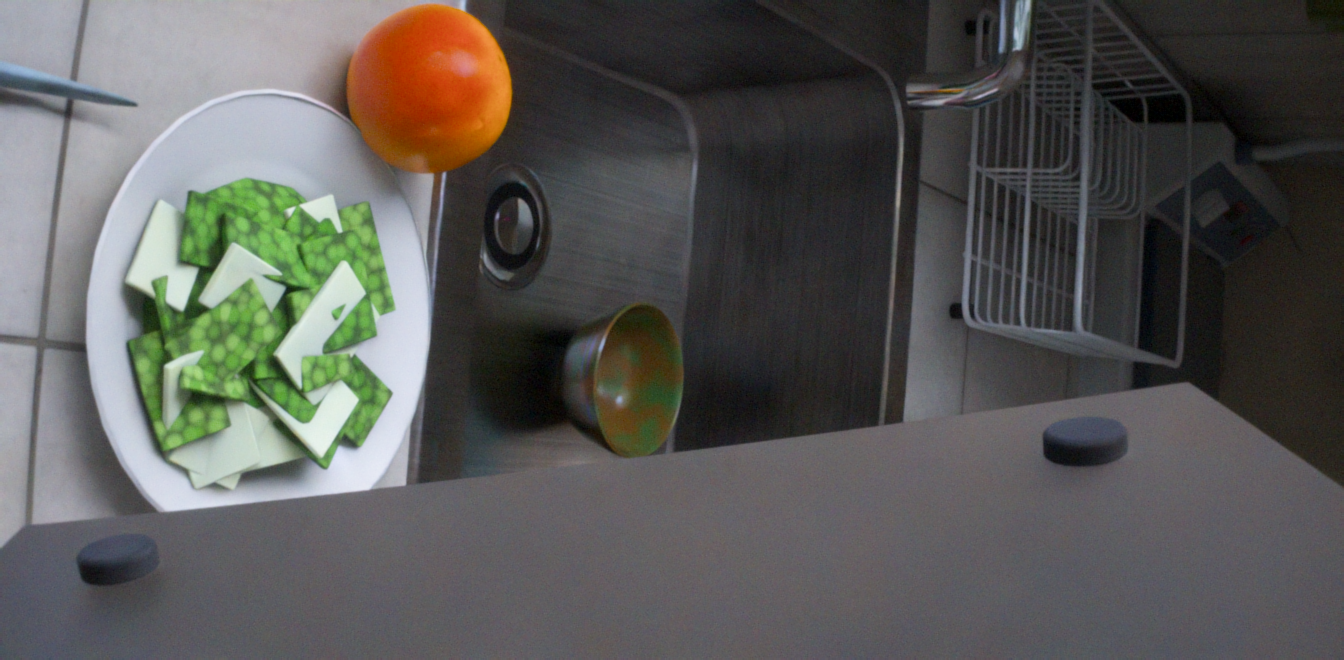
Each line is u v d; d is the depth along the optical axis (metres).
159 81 0.554
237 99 0.563
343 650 0.081
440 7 0.619
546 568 0.091
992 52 1.304
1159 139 1.563
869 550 0.087
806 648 0.075
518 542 0.096
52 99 0.511
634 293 1.157
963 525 0.089
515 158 1.027
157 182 0.538
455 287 0.707
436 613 0.086
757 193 1.192
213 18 0.576
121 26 0.536
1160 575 0.077
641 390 1.118
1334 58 1.375
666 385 1.113
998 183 1.322
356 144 0.623
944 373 1.227
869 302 1.135
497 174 1.010
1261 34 1.336
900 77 1.128
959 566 0.083
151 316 0.544
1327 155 1.860
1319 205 1.934
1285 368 1.943
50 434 0.517
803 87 1.146
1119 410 0.107
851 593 0.081
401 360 0.656
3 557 0.103
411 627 0.084
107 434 0.516
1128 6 1.312
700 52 1.068
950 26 1.219
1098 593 0.077
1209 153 1.530
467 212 0.712
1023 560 0.083
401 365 0.656
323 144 0.611
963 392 1.266
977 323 1.222
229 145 0.571
